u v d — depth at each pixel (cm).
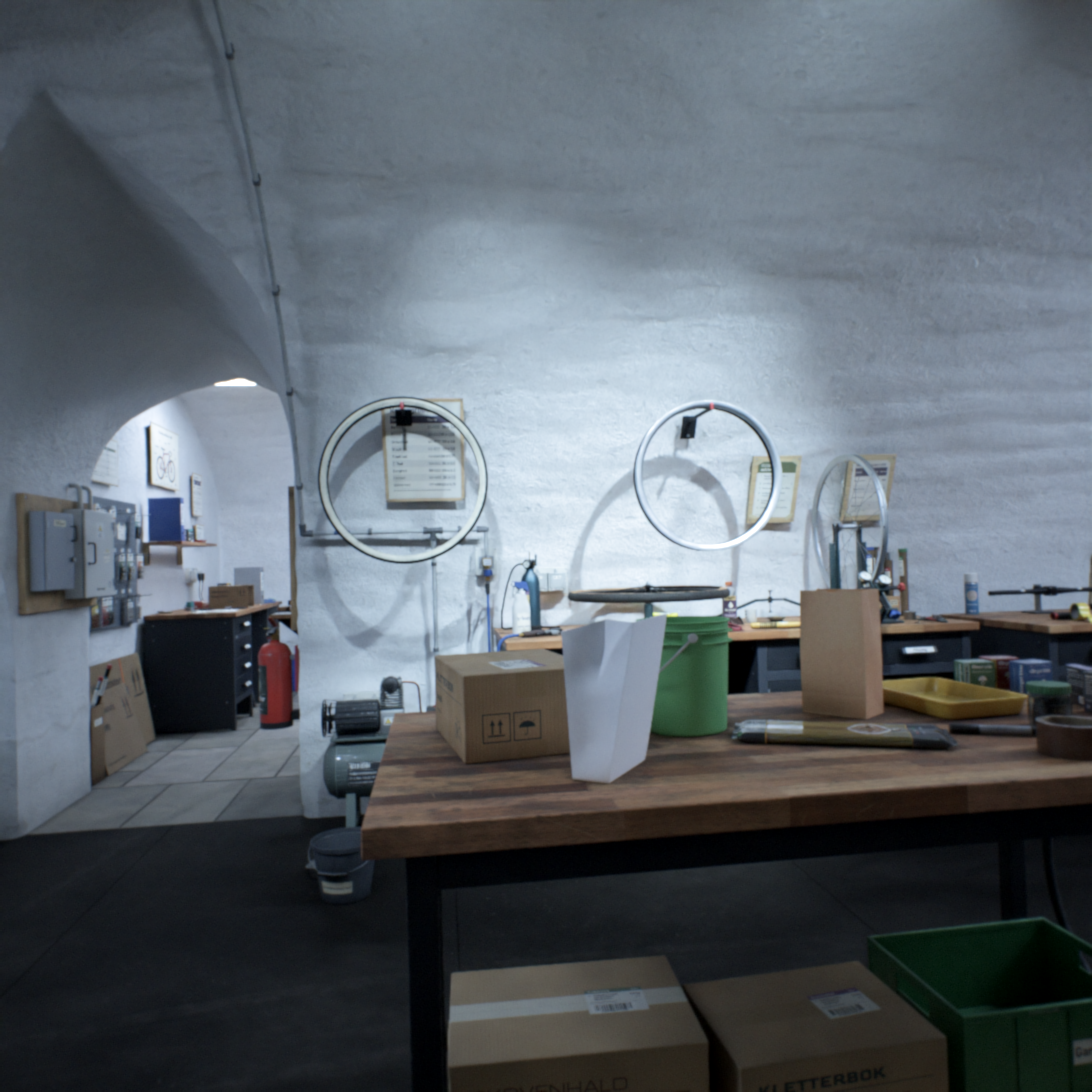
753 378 366.6
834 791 108.1
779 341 358.0
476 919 263.9
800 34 265.1
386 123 277.5
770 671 331.3
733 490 389.3
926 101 290.4
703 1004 143.5
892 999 143.3
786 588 406.8
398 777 121.6
